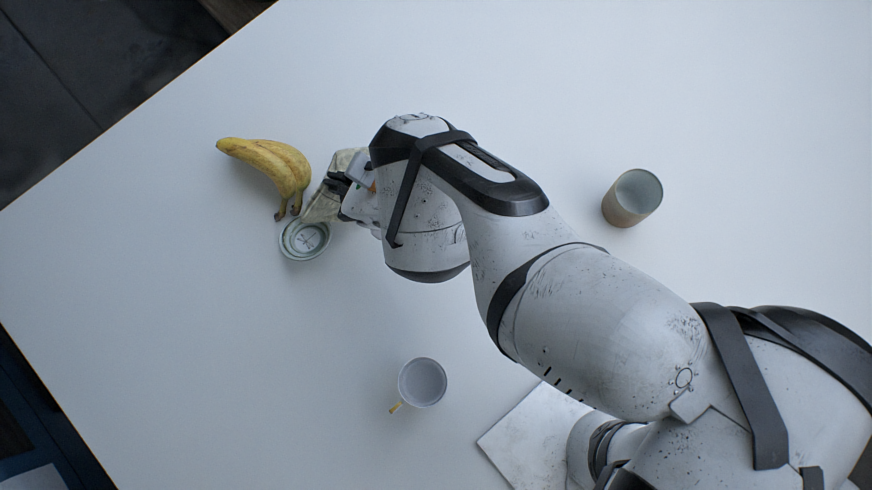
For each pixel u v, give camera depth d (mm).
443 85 1220
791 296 1121
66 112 2099
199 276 1153
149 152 1205
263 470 1080
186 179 1192
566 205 1165
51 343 1133
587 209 1163
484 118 1204
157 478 1081
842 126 1185
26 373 1406
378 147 669
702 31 1232
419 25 1248
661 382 411
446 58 1232
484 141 1195
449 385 1102
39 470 1235
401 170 660
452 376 1106
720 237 1146
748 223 1151
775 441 390
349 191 917
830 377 409
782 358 418
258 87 1228
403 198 656
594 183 1173
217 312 1138
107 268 1160
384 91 1221
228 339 1128
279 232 1167
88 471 1348
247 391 1108
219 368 1117
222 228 1171
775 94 1201
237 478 1078
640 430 833
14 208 1188
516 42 1236
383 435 1087
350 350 1119
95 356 1127
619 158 1182
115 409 1107
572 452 1041
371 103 1216
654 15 1241
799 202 1157
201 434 1095
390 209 688
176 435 1095
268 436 1091
